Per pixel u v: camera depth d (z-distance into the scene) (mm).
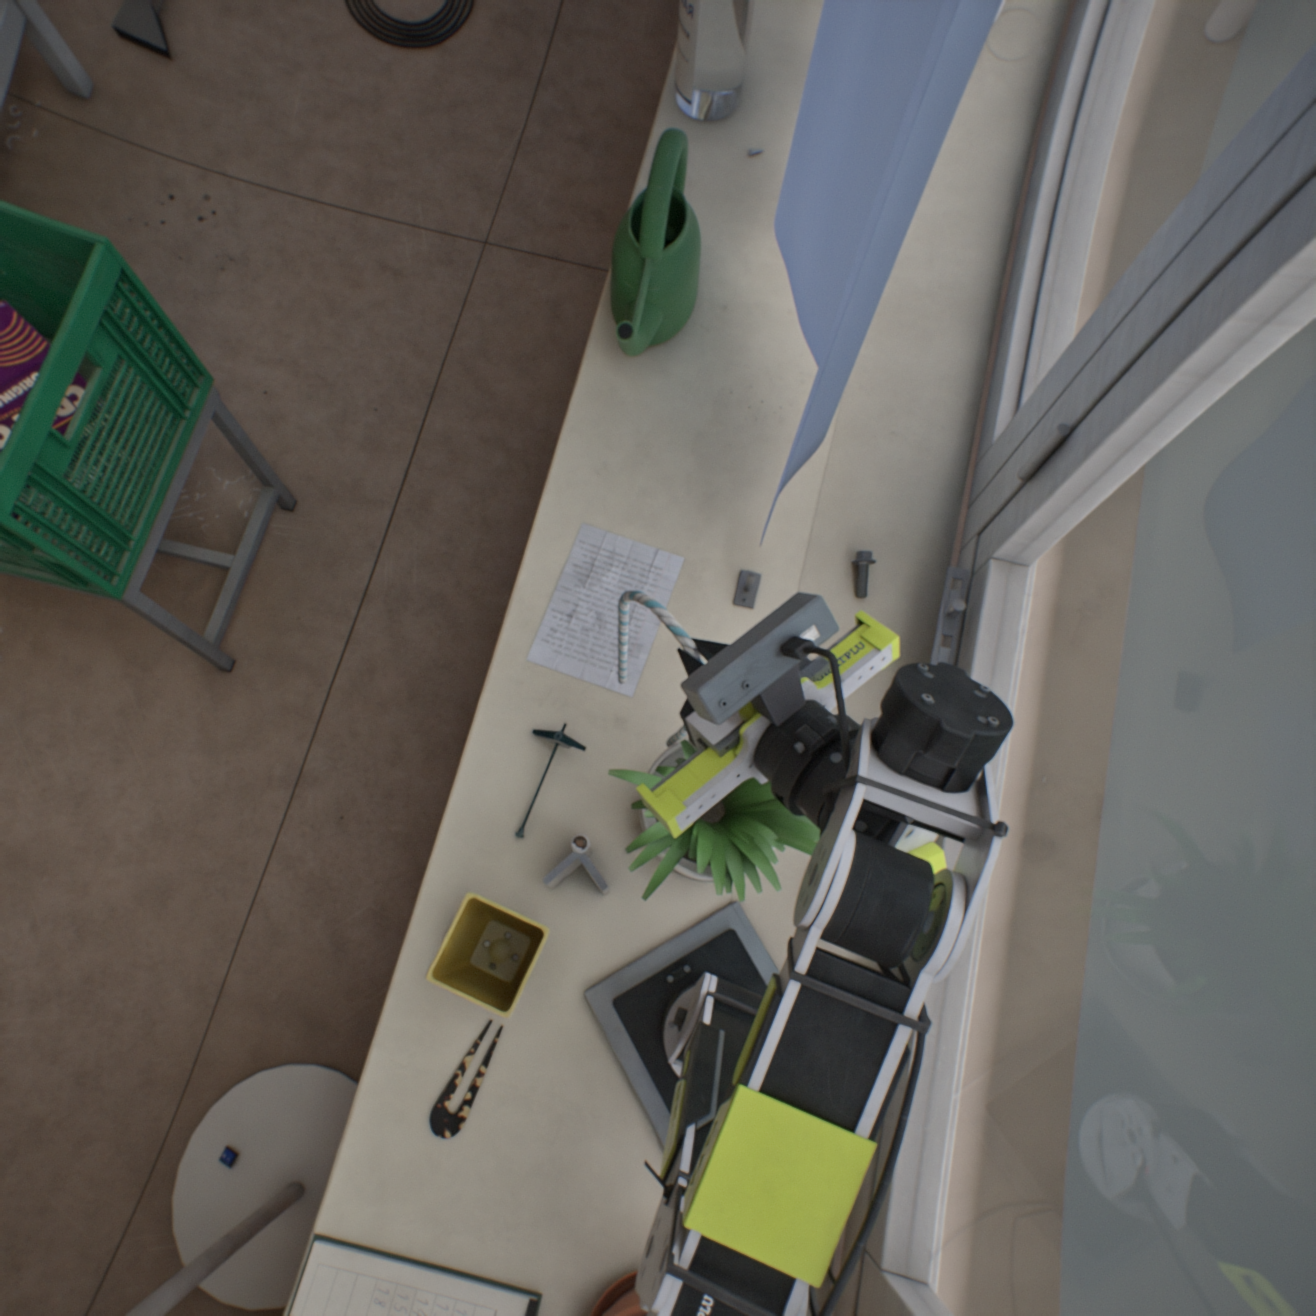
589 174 2112
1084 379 784
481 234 2063
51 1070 1603
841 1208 432
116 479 1327
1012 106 1201
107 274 1219
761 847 798
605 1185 867
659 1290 441
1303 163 563
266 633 1812
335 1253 840
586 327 2010
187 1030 1622
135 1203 1555
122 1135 1579
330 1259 839
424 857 1708
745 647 488
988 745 442
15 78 2104
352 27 2187
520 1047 896
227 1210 1528
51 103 2097
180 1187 1549
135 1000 1633
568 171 2112
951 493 1062
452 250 2050
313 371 1964
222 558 1742
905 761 453
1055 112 1144
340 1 2201
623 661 804
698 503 1051
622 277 1022
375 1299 832
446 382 1966
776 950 926
